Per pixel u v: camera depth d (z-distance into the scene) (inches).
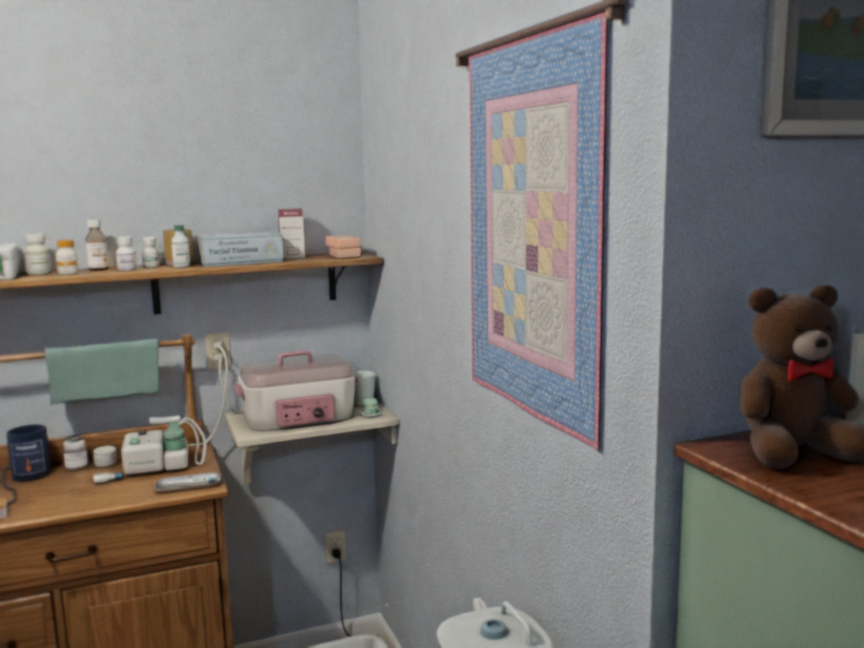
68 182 88.55
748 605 44.80
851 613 38.23
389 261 94.18
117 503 80.42
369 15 92.96
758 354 50.61
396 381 95.77
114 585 81.12
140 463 87.08
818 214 50.46
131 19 88.08
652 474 49.46
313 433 91.98
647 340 48.72
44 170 87.48
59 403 88.26
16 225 87.40
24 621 78.44
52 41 85.67
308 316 101.14
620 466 52.68
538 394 61.26
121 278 85.25
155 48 89.46
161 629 83.55
